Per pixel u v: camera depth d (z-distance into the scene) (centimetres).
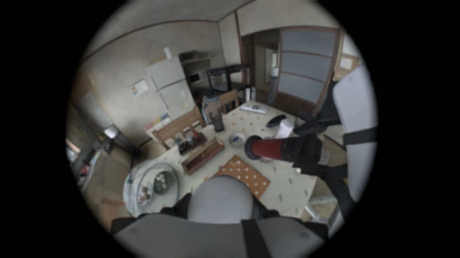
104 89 60.4
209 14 86.0
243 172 32.4
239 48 141.7
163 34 85.1
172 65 92.3
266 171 30.7
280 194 21.9
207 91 206.9
